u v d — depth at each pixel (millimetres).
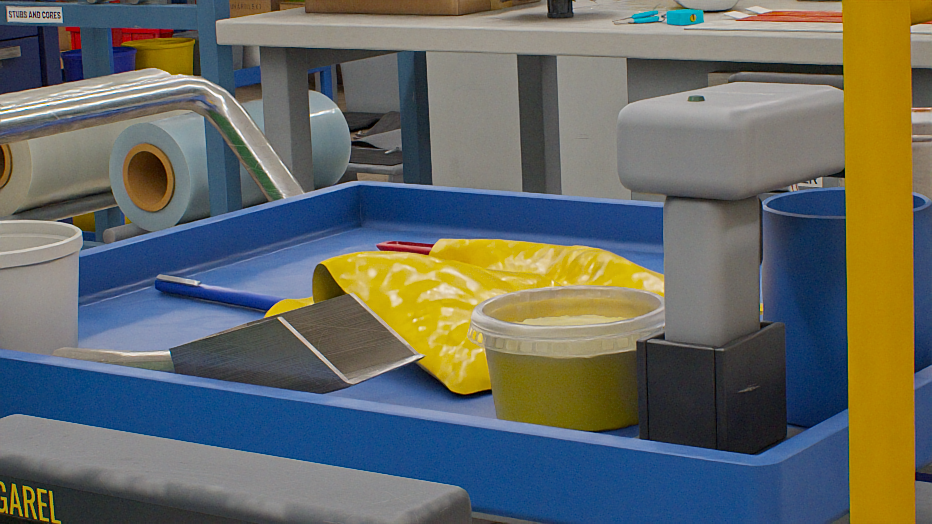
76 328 1294
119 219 3919
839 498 988
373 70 8826
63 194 3506
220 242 1545
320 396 1075
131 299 1452
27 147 3408
